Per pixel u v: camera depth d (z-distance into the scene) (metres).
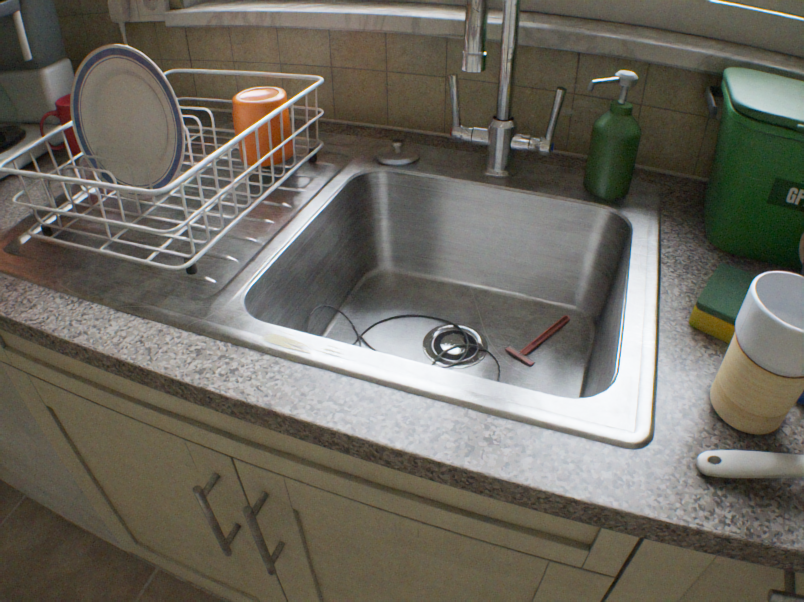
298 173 0.850
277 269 0.683
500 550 0.583
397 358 0.541
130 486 0.907
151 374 0.539
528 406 0.492
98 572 1.269
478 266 0.883
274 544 0.794
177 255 0.651
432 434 0.475
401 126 0.961
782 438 0.454
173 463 0.770
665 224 0.725
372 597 0.810
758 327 0.405
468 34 0.540
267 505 0.717
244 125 0.784
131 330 0.581
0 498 1.413
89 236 0.737
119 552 1.315
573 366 0.768
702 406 0.488
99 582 1.249
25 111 0.964
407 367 0.532
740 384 0.440
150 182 0.728
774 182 0.589
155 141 0.717
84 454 0.906
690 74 0.740
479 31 0.536
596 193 0.771
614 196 0.764
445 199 0.839
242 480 0.698
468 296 0.887
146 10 0.969
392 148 0.883
